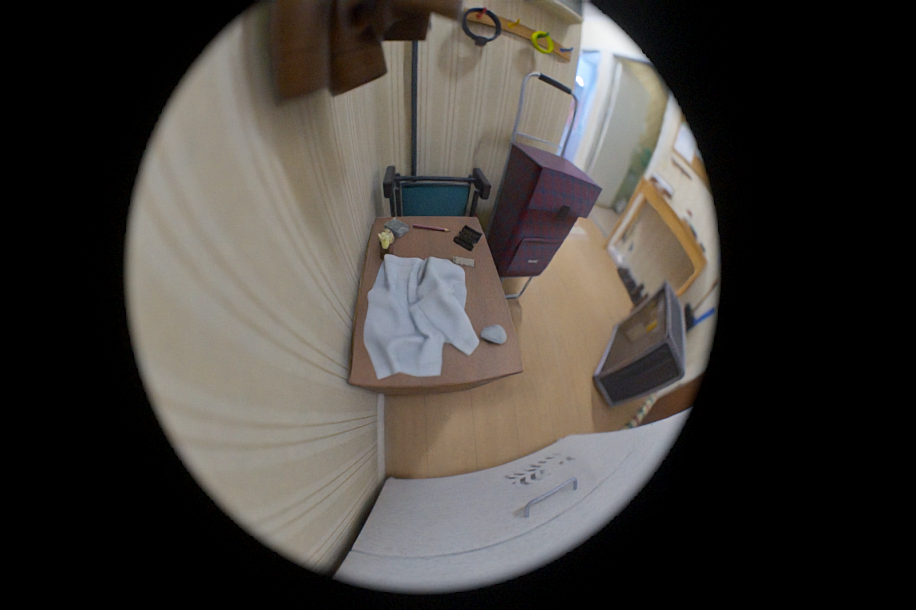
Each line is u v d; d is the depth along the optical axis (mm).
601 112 915
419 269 416
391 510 198
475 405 607
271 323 139
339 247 335
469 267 431
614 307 838
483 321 349
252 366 101
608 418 429
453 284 395
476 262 441
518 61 348
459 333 320
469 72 416
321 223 257
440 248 466
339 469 191
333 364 274
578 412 509
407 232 500
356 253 446
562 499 105
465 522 144
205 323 60
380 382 277
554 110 467
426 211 684
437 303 335
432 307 336
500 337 309
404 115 546
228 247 87
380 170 714
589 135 1239
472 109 527
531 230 557
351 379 275
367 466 321
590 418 469
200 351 51
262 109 89
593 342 715
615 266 1087
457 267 400
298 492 82
